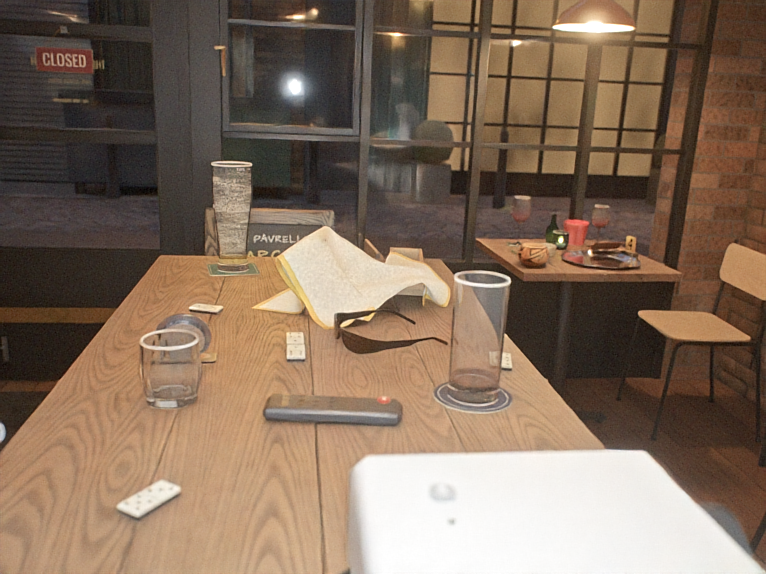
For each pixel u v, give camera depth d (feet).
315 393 2.789
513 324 11.530
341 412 2.523
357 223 10.722
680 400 11.239
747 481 8.887
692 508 1.509
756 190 11.177
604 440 9.785
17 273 10.395
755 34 10.703
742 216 11.456
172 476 2.153
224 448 2.332
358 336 3.189
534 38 10.385
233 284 4.279
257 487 2.113
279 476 2.178
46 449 2.278
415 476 1.584
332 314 3.668
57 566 1.735
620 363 11.959
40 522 1.904
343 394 2.790
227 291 4.126
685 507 1.511
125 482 2.110
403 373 3.027
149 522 1.923
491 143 10.713
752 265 9.901
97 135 10.032
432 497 1.494
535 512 1.467
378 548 1.346
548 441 2.481
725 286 11.749
